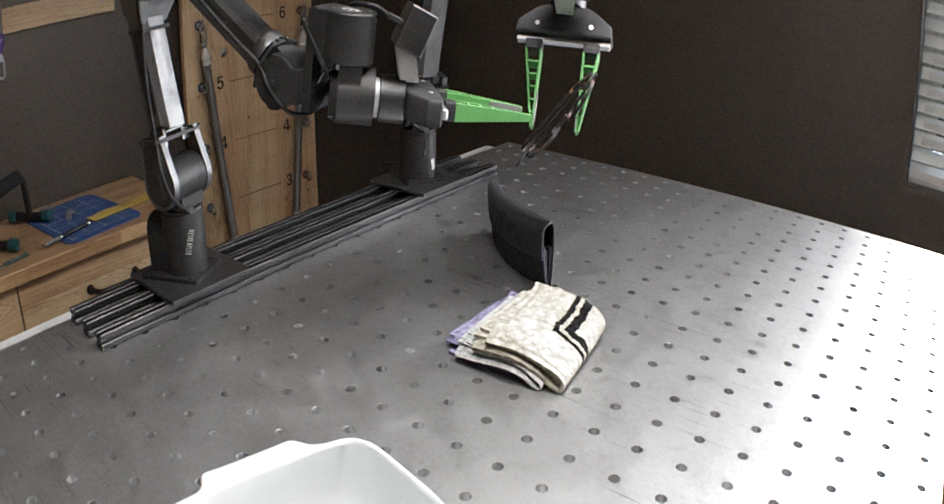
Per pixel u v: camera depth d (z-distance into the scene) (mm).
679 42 1998
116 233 1469
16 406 697
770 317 924
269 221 2295
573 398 762
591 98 2239
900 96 1611
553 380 776
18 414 684
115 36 1729
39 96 1578
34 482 589
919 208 1647
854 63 1675
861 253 1134
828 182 1812
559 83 2298
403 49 760
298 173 2311
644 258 1102
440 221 1236
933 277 1040
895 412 705
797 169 1865
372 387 778
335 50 749
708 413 729
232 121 2087
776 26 1794
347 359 829
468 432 708
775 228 1233
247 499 547
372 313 933
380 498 584
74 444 650
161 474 625
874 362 806
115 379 766
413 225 1218
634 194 1384
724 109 1964
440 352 847
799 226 1246
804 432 688
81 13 1614
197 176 929
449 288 1002
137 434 677
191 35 1894
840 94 1725
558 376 761
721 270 1063
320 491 586
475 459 670
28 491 576
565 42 882
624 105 2171
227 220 2151
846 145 1750
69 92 1651
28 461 615
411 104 772
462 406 749
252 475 545
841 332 880
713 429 703
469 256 1104
